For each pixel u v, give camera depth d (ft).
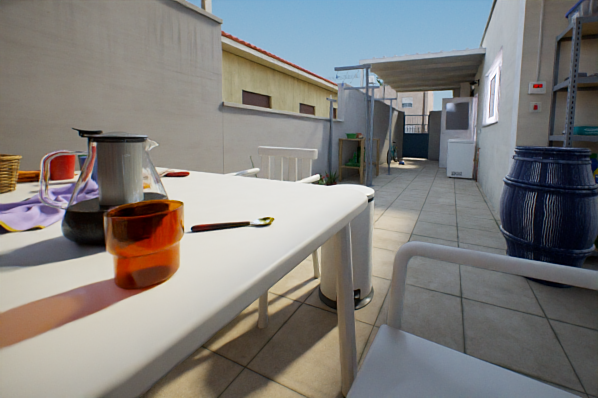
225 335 3.625
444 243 6.921
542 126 7.221
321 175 12.447
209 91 7.119
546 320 4.069
